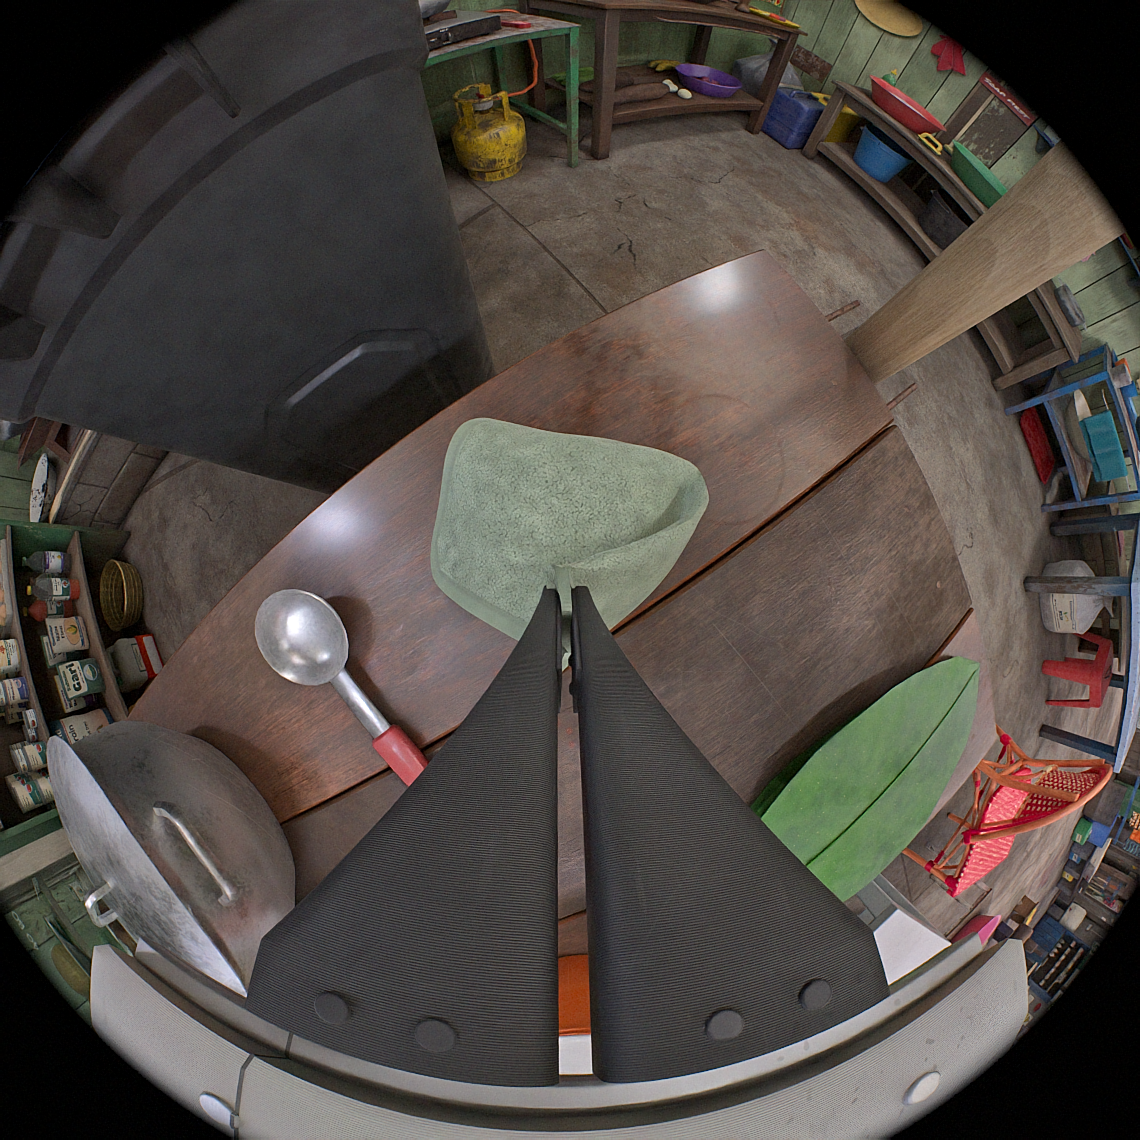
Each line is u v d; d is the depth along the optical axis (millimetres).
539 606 105
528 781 57
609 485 137
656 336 253
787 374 250
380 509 255
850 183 1078
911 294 163
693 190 1094
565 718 252
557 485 137
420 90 185
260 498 1116
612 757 62
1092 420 506
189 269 206
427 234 368
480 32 385
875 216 1075
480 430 150
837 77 599
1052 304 480
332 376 508
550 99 1046
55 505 700
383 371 571
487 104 757
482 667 253
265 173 173
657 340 253
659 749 63
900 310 180
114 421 268
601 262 1098
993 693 1049
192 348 292
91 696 746
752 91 905
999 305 103
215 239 200
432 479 255
